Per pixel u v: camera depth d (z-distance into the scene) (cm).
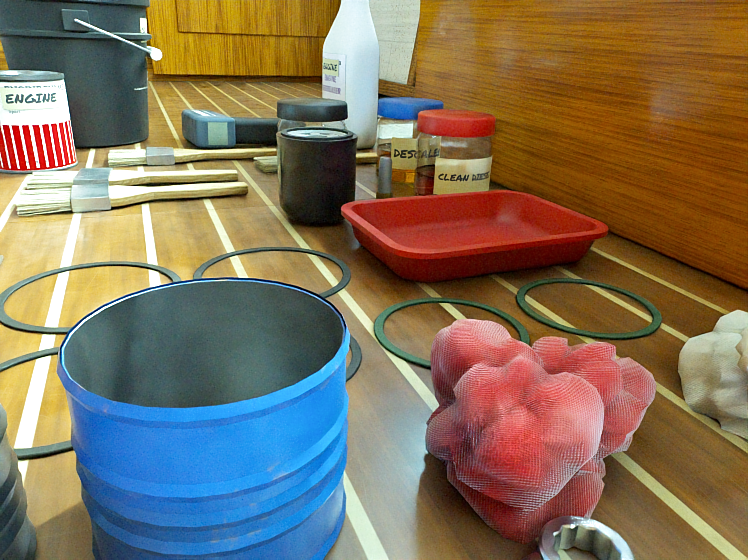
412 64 137.6
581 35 52.5
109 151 71.4
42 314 33.7
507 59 63.1
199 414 14.1
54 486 21.2
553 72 56.5
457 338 21.6
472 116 54.3
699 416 26.8
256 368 22.9
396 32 149.1
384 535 19.7
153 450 14.5
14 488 17.3
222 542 15.8
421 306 36.6
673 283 41.7
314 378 15.7
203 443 14.5
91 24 72.7
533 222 51.2
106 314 19.1
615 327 34.9
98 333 18.9
